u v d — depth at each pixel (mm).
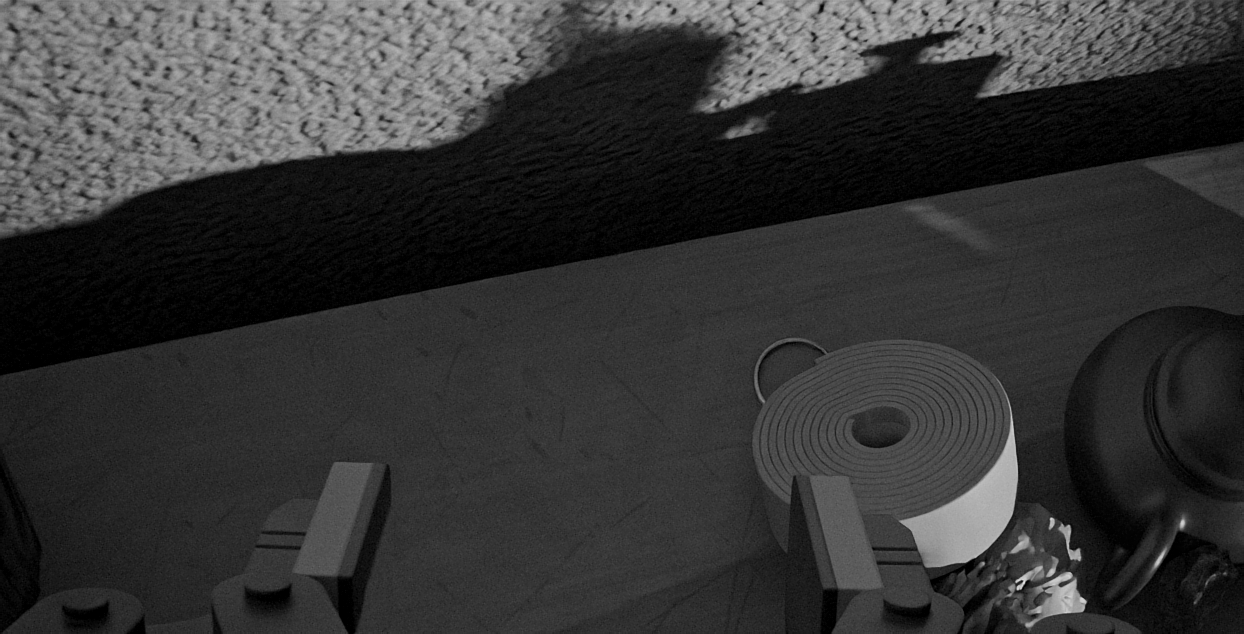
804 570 221
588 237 741
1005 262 698
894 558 221
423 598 589
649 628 607
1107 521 642
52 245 593
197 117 551
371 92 575
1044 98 756
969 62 701
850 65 671
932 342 676
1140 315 663
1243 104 835
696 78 641
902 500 580
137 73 515
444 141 623
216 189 598
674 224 757
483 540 602
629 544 616
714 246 666
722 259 665
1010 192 710
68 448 572
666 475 629
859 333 669
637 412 634
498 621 594
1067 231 711
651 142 678
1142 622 659
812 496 227
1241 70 795
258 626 180
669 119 665
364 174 625
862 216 688
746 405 647
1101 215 718
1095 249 711
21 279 607
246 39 520
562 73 606
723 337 654
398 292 729
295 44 532
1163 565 646
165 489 577
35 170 544
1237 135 872
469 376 622
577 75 611
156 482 577
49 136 529
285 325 609
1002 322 688
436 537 598
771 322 661
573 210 711
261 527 582
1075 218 714
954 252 693
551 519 612
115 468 574
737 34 620
